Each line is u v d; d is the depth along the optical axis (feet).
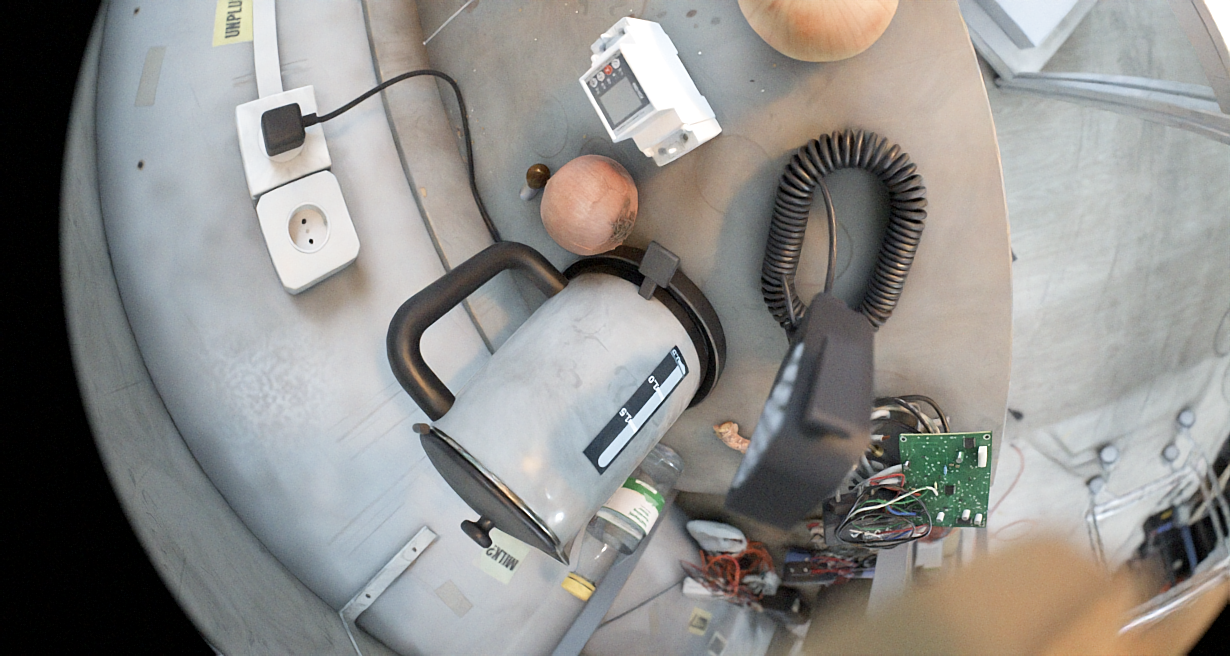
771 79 0.781
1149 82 0.767
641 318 0.916
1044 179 2.768
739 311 1.033
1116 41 1.915
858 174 0.785
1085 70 2.208
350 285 0.863
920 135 0.702
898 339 0.883
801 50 0.599
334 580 0.441
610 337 0.841
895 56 0.664
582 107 0.984
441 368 1.081
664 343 0.915
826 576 1.236
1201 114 0.469
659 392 0.851
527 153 1.122
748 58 0.782
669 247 1.042
